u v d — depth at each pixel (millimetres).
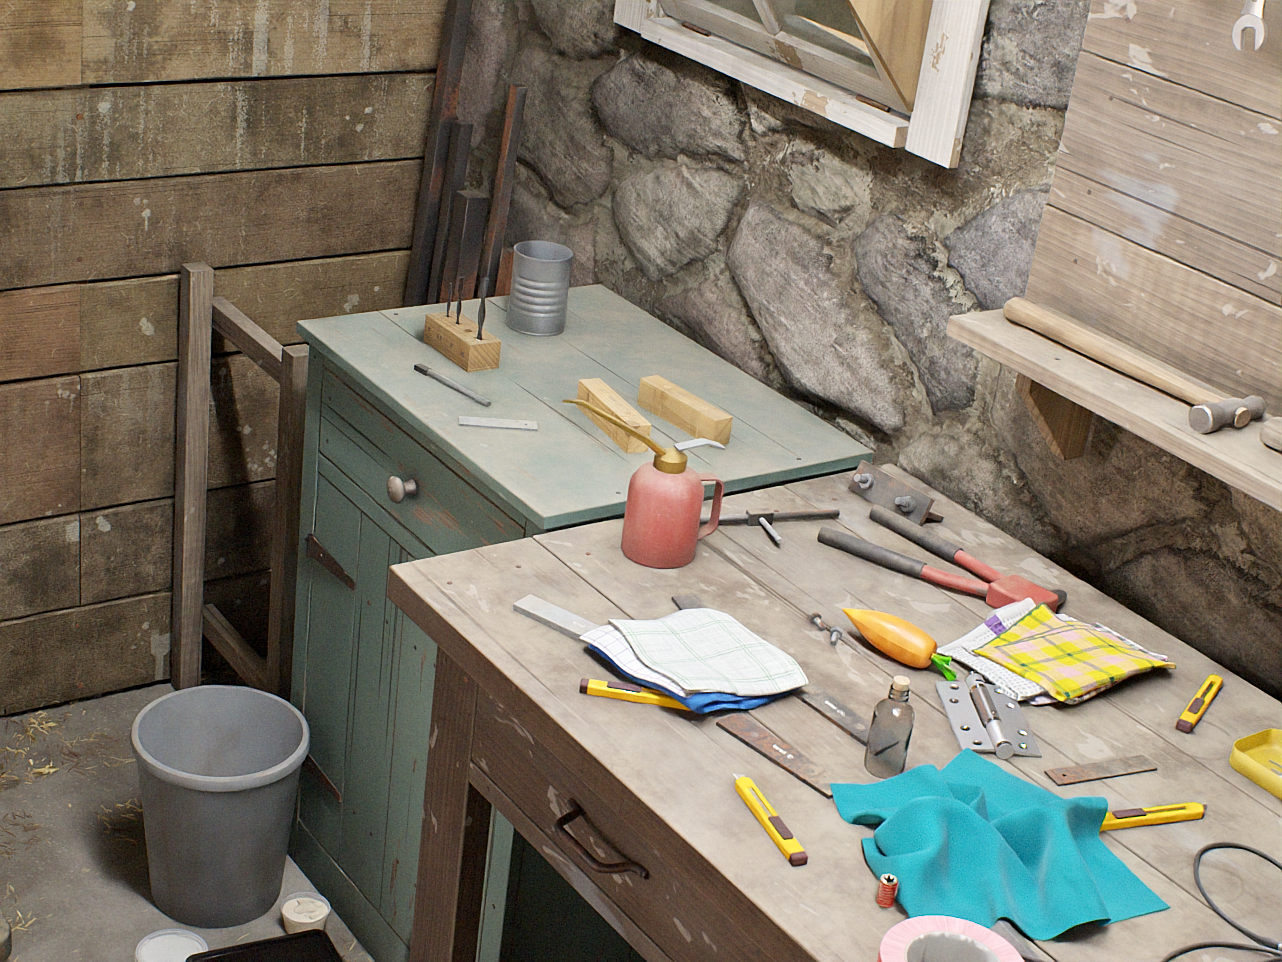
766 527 2306
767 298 2713
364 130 3275
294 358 2876
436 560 2151
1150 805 1883
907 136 2412
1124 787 1906
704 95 2763
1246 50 1987
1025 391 2148
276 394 3389
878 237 2528
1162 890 1757
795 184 2674
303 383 2903
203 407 3253
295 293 3329
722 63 2661
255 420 3386
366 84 3241
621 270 3032
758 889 1686
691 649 1996
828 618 2144
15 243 2998
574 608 2093
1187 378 2100
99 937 2865
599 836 1955
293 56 3140
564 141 3066
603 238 3058
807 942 1628
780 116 2642
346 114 3243
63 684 3382
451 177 3232
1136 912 1719
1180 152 2075
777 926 1649
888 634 2061
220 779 2769
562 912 2614
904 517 2387
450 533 2500
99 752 3287
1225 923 1723
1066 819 1744
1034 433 2350
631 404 2613
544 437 2482
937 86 2356
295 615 2929
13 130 2922
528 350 2741
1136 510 2239
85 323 3125
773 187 2712
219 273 3229
